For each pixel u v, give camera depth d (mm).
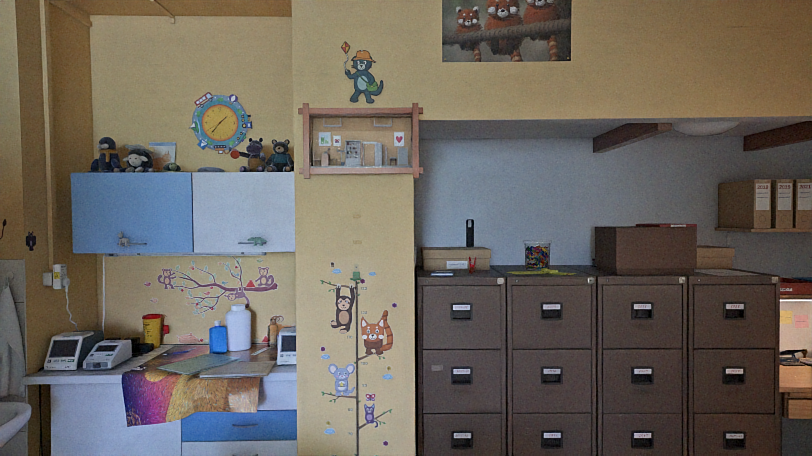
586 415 2658
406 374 2326
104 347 2833
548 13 2282
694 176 3274
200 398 2521
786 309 3301
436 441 2657
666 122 2410
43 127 2818
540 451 2662
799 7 2288
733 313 2669
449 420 2654
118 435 2686
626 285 2641
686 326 2647
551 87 2292
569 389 2652
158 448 2689
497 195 3272
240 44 3237
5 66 2647
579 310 2643
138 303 3280
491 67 2288
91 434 2685
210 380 2566
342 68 2285
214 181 2867
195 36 3235
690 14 2286
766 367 2656
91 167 3001
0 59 2646
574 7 2283
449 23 2281
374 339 2319
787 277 3295
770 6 2287
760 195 2937
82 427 2684
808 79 2297
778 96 2298
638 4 2284
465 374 2646
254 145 2947
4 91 2651
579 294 2641
